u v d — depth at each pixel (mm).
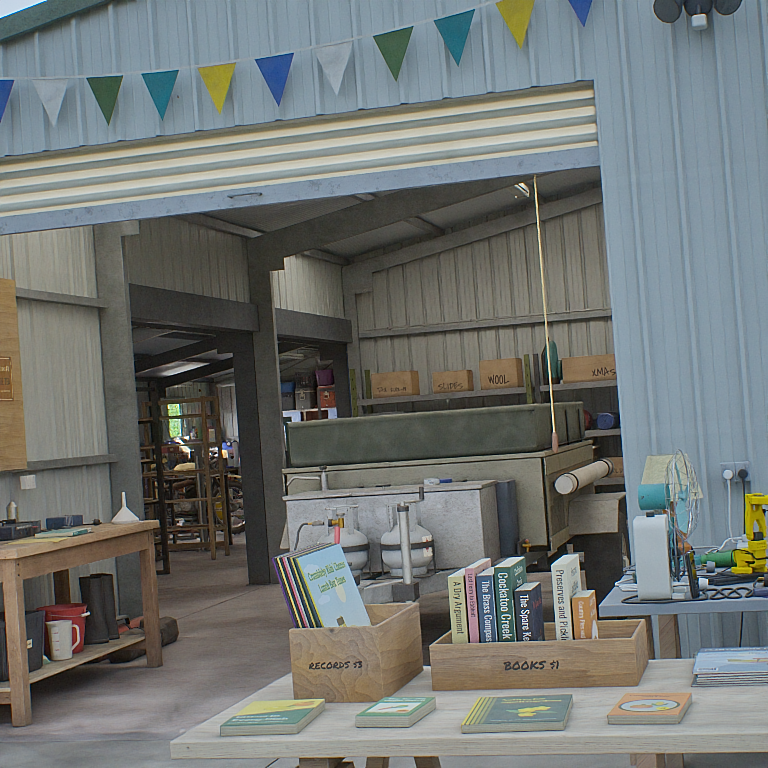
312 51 6399
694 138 5999
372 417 8407
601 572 8830
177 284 11279
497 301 15340
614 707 2763
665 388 6023
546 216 15072
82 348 9646
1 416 8411
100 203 6803
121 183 6773
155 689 7855
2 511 8505
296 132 6556
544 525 8110
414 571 7324
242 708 3123
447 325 15405
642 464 6046
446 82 6243
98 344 9879
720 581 4555
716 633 5940
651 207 6042
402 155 6422
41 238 9229
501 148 6300
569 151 6216
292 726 2823
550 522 8173
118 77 6585
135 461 9846
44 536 7705
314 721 2930
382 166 6444
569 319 15083
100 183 6792
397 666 3204
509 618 3135
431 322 15522
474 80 6235
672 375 6016
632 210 6047
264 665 8388
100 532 7948
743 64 5950
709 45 5985
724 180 5956
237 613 10873
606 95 6092
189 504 18933
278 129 6572
